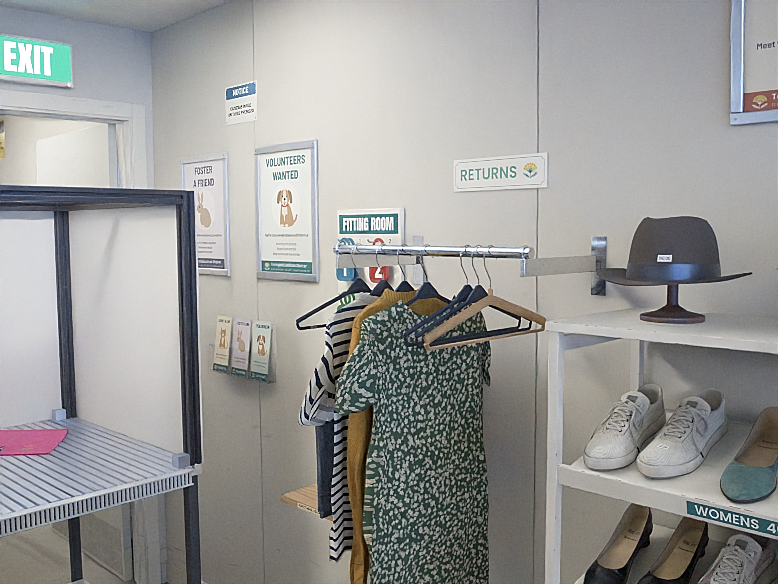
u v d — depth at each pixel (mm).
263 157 2726
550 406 1503
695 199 1649
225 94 2873
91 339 2778
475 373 1944
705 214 1636
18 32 2867
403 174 2256
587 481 1455
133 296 2546
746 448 1446
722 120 1597
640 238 1448
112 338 2666
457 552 1932
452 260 2144
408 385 1773
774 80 1514
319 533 2638
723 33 1583
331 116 2463
